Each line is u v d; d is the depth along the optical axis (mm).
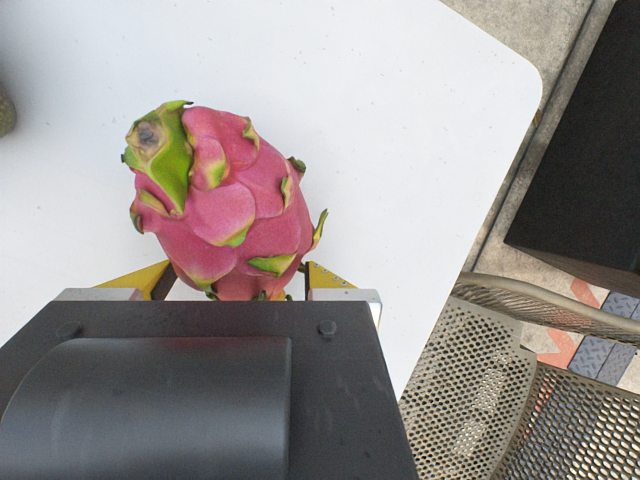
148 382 66
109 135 177
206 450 62
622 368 1204
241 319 103
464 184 221
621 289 988
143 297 132
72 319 99
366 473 66
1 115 149
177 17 176
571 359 1211
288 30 187
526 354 612
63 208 178
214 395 65
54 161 174
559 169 987
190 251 120
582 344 1204
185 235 116
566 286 1163
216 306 108
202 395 65
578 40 1037
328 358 91
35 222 177
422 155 213
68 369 67
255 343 77
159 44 176
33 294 181
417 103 207
